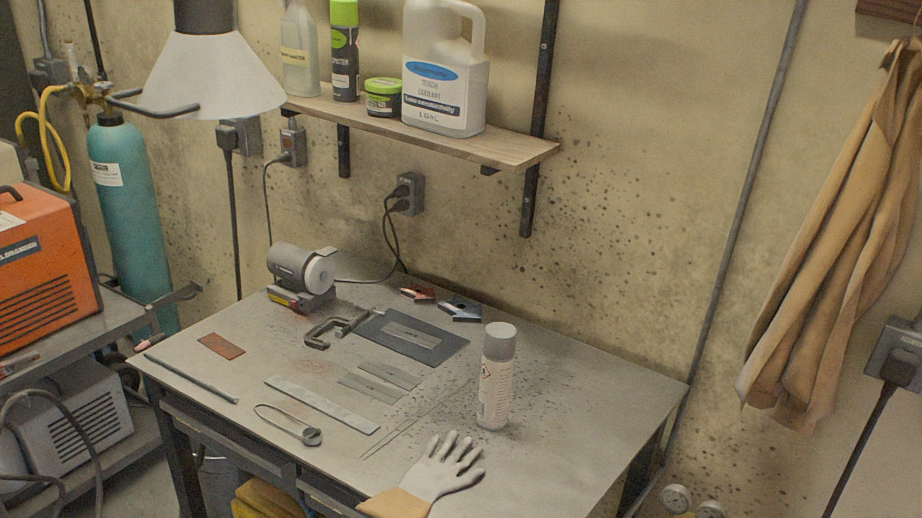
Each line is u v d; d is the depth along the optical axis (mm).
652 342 1855
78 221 2165
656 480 1972
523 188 1824
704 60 1437
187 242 2714
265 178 2307
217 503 2466
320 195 2216
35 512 2324
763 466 1862
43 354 2189
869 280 1388
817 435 1734
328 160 2124
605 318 1894
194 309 2921
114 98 1289
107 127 2186
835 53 1306
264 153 2251
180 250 2765
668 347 1837
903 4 1195
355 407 1635
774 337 1467
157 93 1287
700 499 2030
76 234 2180
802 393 1497
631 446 1600
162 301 2523
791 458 1805
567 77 1611
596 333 1934
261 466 1604
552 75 1627
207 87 1273
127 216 2331
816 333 1427
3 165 2470
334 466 1488
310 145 2131
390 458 1517
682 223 1647
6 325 2112
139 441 2631
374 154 2021
